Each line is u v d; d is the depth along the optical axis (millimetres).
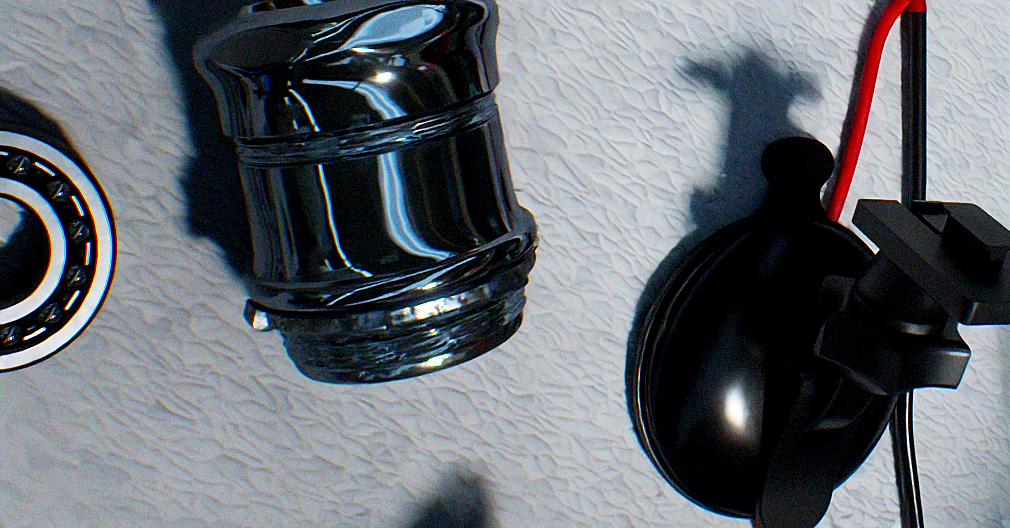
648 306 323
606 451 316
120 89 251
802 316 327
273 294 231
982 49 382
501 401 301
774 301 323
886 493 366
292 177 228
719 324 317
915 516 366
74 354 245
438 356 238
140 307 254
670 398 313
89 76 247
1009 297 264
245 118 228
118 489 250
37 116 242
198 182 260
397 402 286
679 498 328
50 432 242
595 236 313
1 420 237
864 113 352
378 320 227
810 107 348
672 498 327
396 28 227
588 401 313
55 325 232
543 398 307
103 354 249
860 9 358
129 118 252
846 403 311
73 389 245
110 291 250
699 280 319
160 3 255
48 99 243
